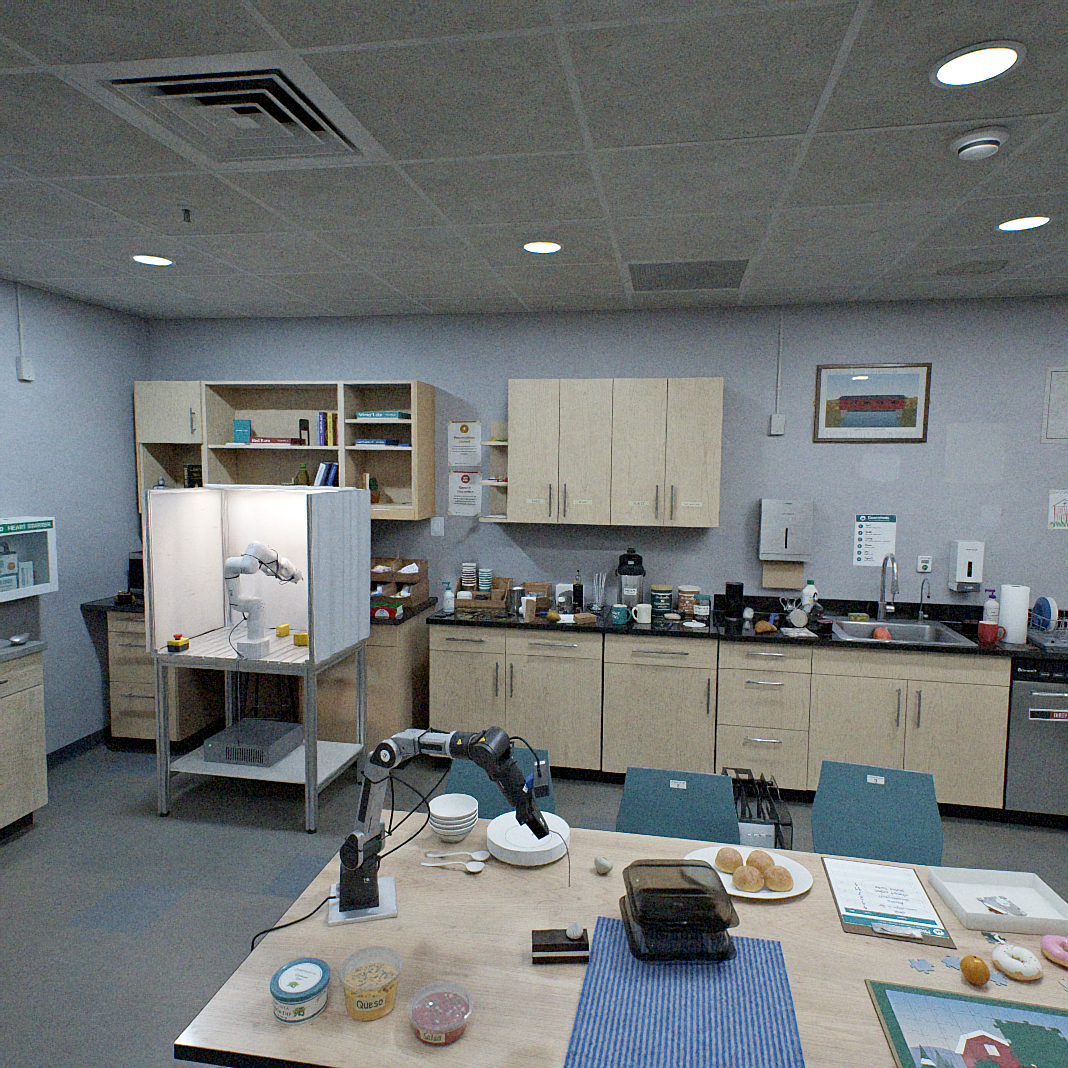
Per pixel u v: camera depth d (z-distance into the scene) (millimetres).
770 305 4238
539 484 4227
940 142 2120
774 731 3843
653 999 1458
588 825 3652
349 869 1717
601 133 2065
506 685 4095
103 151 2251
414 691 4416
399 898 1783
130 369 4781
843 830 2444
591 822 3683
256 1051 1333
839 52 1661
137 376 4842
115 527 4686
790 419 4273
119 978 2586
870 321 4154
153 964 2653
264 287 3968
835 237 2985
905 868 1942
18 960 2683
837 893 1823
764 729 3851
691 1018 1411
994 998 1484
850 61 1700
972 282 3721
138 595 4725
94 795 3952
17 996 2510
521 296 4076
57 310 4225
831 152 2183
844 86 1810
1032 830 3698
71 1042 2315
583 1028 1382
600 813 3777
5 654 3364
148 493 3562
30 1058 2259
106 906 2990
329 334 4720
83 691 4478
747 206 2633
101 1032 2351
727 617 4205
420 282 3790
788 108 1919
